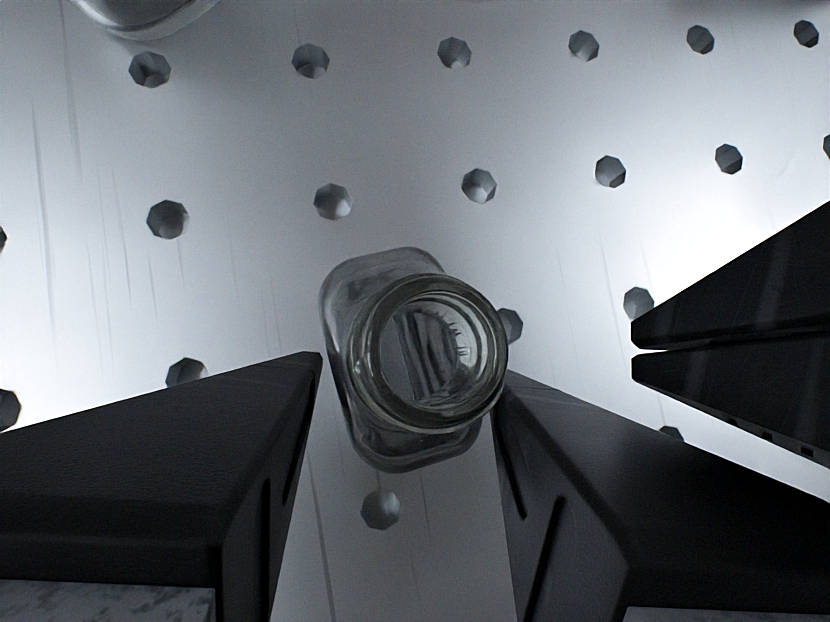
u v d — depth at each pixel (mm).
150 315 156
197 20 171
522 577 66
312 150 172
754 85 207
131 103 163
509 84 188
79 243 155
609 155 192
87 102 161
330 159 173
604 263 185
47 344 150
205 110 167
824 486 190
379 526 164
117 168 160
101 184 159
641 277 187
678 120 199
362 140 175
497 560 165
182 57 168
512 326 188
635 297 196
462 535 164
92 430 51
